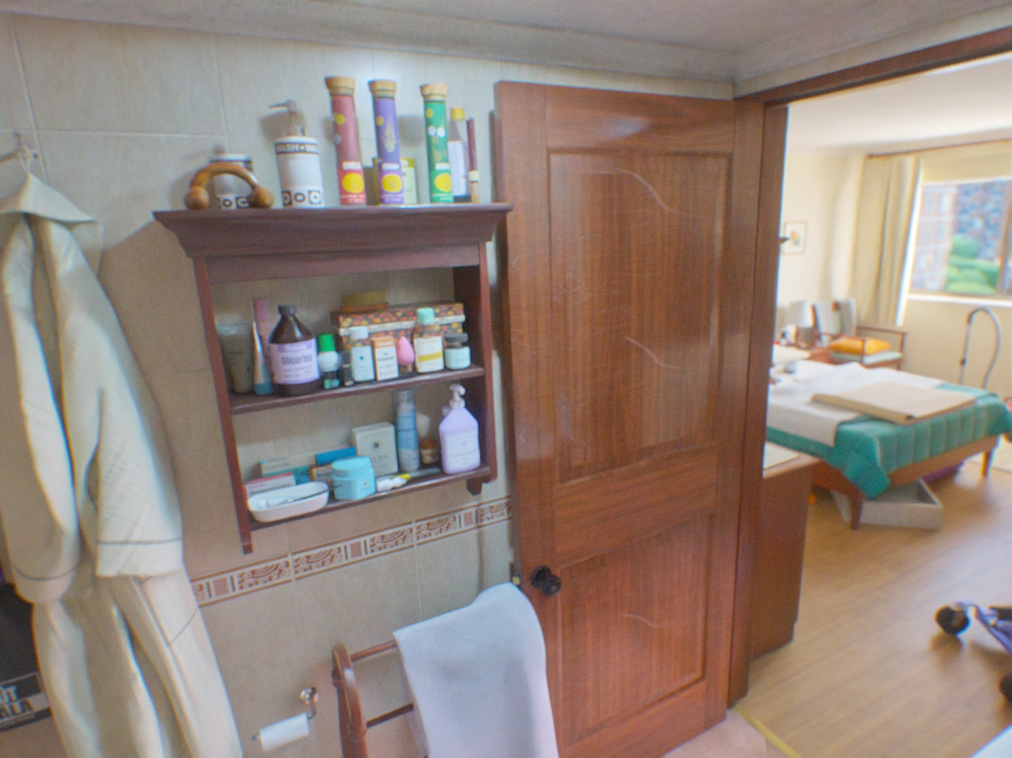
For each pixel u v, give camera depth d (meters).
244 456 1.290
